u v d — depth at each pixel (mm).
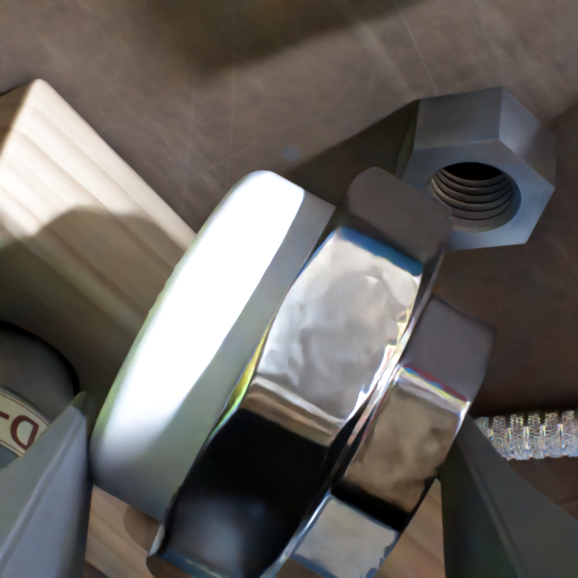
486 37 247
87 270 265
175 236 293
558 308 304
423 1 243
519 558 163
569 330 309
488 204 268
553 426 325
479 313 310
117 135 283
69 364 294
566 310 304
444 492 211
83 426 202
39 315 276
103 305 269
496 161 250
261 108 270
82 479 203
